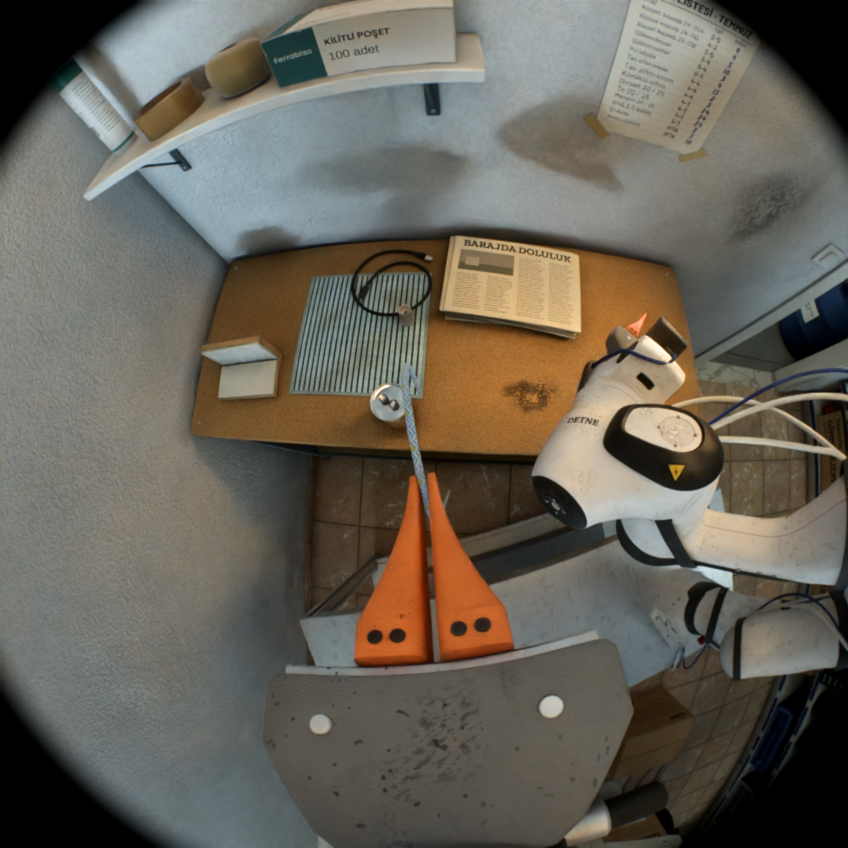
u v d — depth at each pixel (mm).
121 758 239
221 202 549
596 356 630
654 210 506
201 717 543
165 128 239
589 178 476
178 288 613
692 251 587
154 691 428
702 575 565
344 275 708
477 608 81
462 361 650
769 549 188
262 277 735
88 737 197
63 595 290
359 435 640
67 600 295
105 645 348
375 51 195
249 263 750
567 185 507
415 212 635
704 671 1123
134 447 524
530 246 650
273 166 478
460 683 61
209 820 341
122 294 451
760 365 1418
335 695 62
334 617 661
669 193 447
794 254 428
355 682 65
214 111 238
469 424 627
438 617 83
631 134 349
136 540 506
